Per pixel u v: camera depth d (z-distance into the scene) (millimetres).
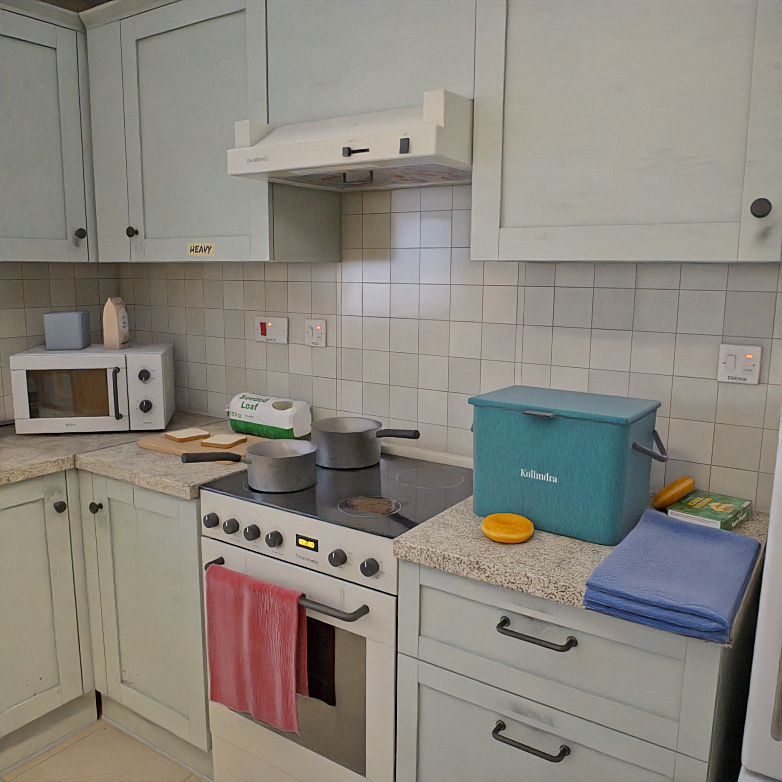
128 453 2032
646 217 1338
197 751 1994
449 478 1831
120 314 2329
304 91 1747
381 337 2094
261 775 1783
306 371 2279
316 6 1691
